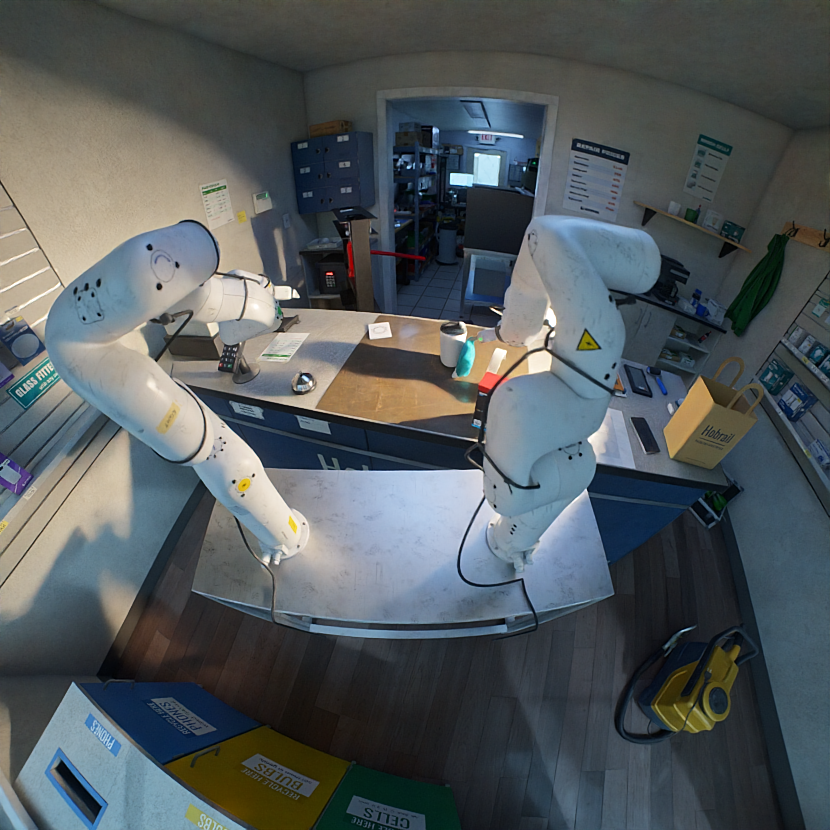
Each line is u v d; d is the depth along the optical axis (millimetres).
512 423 315
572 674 1008
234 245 1470
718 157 1004
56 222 495
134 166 674
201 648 1020
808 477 810
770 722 562
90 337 185
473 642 1172
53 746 256
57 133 379
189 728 510
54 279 549
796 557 782
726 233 1246
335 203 1851
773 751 486
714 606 1079
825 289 721
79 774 240
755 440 1252
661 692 763
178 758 372
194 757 383
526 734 833
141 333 1031
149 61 493
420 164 3077
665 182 1292
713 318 1608
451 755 790
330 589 540
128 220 761
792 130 680
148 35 435
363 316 1261
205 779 348
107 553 907
